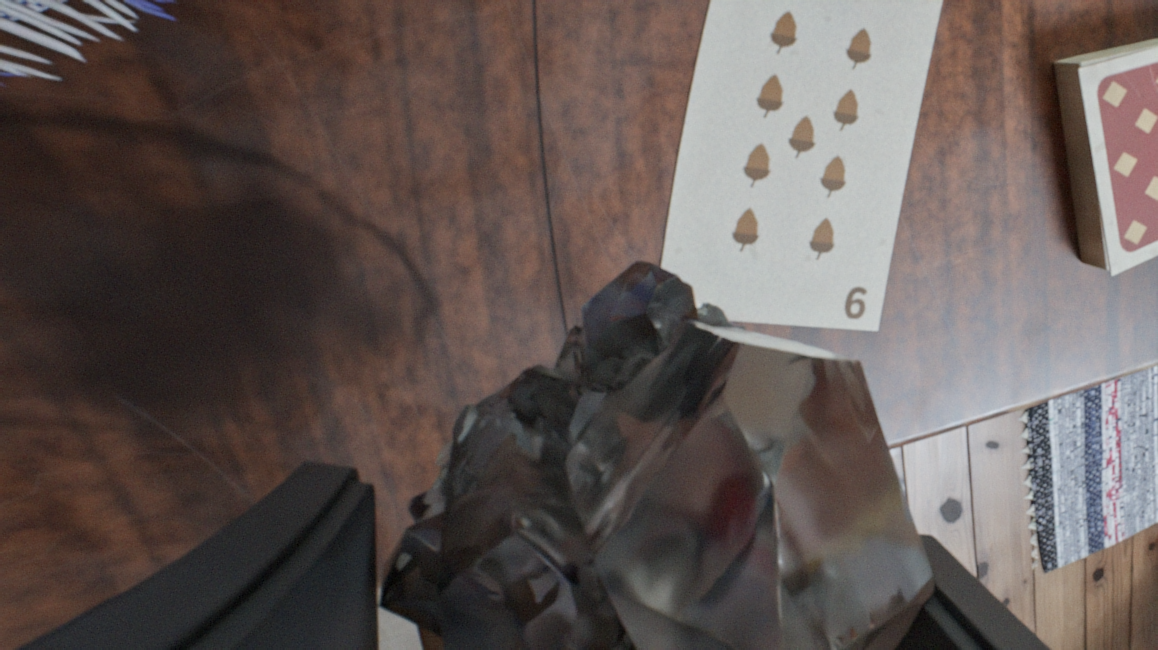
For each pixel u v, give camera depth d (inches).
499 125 6.62
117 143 5.04
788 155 8.31
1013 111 9.67
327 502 2.49
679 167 7.71
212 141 5.25
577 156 7.13
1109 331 11.18
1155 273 11.42
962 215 9.60
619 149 7.35
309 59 5.49
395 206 6.18
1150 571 58.60
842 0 8.24
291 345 5.80
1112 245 10.27
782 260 8.51
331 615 2.36
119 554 5.51
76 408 5.22
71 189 4.99
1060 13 9.73
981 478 48.58
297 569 2.12
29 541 5.30
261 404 5.75
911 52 8.80
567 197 7.15
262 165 5.44
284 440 5.90
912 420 9.80
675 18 7.36
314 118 5.60
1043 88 9.83
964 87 9.26
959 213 9.57
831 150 8.55
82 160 4.99
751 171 8.13
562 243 7.21
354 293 6.06
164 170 5.16
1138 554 57.47
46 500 5.28
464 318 6.77
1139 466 55.25
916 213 9.27
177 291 5.31
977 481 48.47
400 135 6.07
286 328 5.75
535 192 6.96
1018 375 10.51
